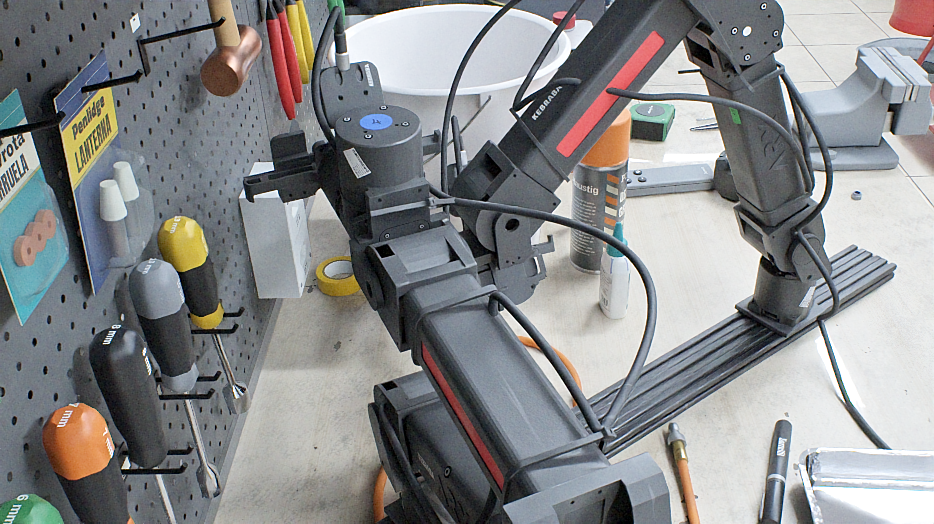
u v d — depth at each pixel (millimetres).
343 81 680
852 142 1322
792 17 4370
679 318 1029
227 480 849
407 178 642
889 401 906
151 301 590
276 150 745
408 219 651
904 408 897
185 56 742
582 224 623
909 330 997
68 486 490
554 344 999
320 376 968
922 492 806
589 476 462
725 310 1039
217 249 818
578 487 457
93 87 514
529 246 773
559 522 459
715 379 913
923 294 1051
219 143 830
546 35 1086
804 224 868
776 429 862
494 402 510
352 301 1078
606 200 1049
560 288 1085
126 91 622
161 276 589
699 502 808
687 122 1450
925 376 935
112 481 498
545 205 765
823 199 821
